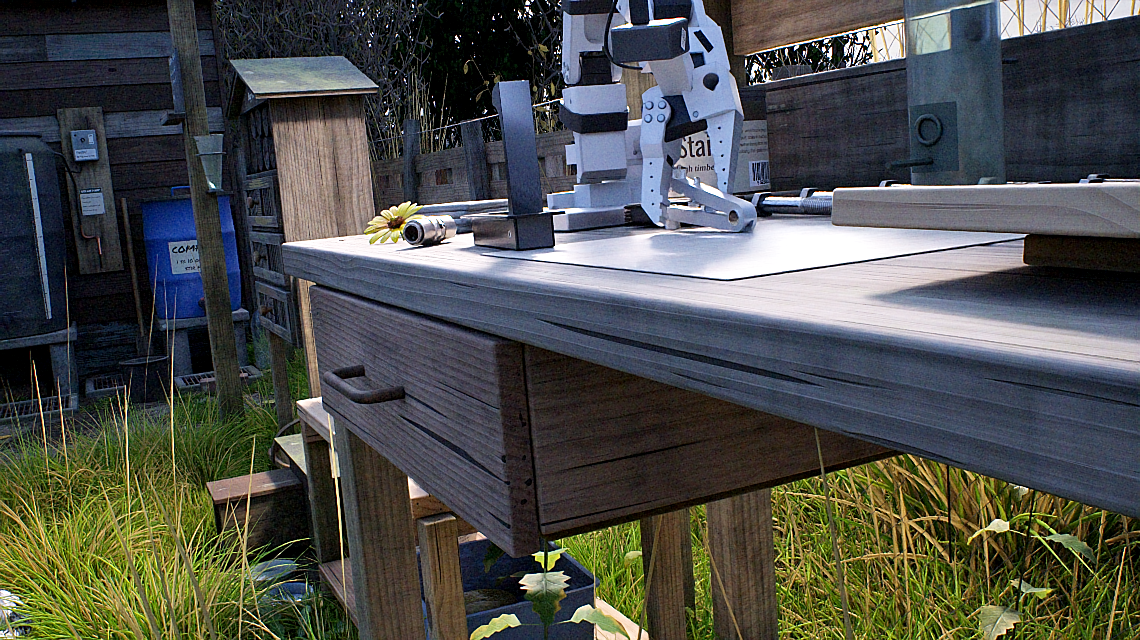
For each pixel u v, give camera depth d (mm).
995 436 268
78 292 5538
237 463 3289
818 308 356
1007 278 390
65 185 5466
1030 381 256
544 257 652
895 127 1085
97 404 4773
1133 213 279
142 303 5682
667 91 768
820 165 1202
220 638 1899
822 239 613
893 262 474
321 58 3040
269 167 2991
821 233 658
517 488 612
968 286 378
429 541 1384
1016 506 2044
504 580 1872
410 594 1208
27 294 4867
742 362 369
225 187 5815
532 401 612
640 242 710
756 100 1072
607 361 466
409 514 1199
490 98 14476
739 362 371
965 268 431
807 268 472
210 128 5748
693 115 759
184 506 2874
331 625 2051
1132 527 1962
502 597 1785
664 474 654
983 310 323
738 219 715
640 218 887
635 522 2393
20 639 1908
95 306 5583
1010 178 960
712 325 384
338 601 2112
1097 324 284
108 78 5508
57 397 4893
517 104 732
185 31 3356
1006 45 943
